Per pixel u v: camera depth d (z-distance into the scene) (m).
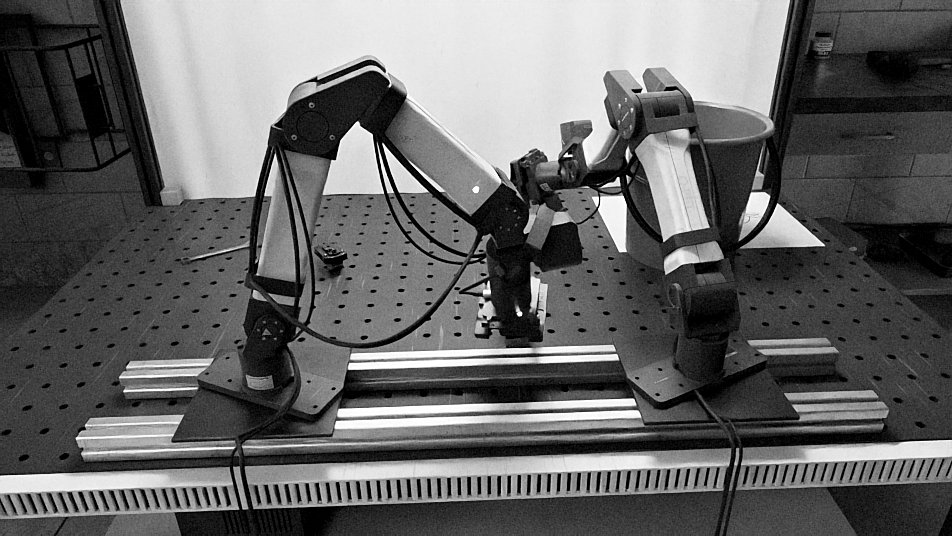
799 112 1.874
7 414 0.951
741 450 0.806
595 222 1.504
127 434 0.851
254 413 0.874
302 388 0.902
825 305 1.178
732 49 1.552
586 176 1.169
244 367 0.877
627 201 1.231
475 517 1.406
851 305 1.177
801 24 1.495
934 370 1.009
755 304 1.184
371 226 1.503
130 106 1.523
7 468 0.858
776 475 0.865
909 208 2.703
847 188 2.660
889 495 1.747
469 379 0.982
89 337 1.123
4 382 1.017
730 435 0.812
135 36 1.491
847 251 1.360
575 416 0.869
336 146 0.755
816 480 0.868
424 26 1.505
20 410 0.959
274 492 0.843
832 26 2.379
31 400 0.978
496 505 1.433
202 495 0.841
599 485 0.862
